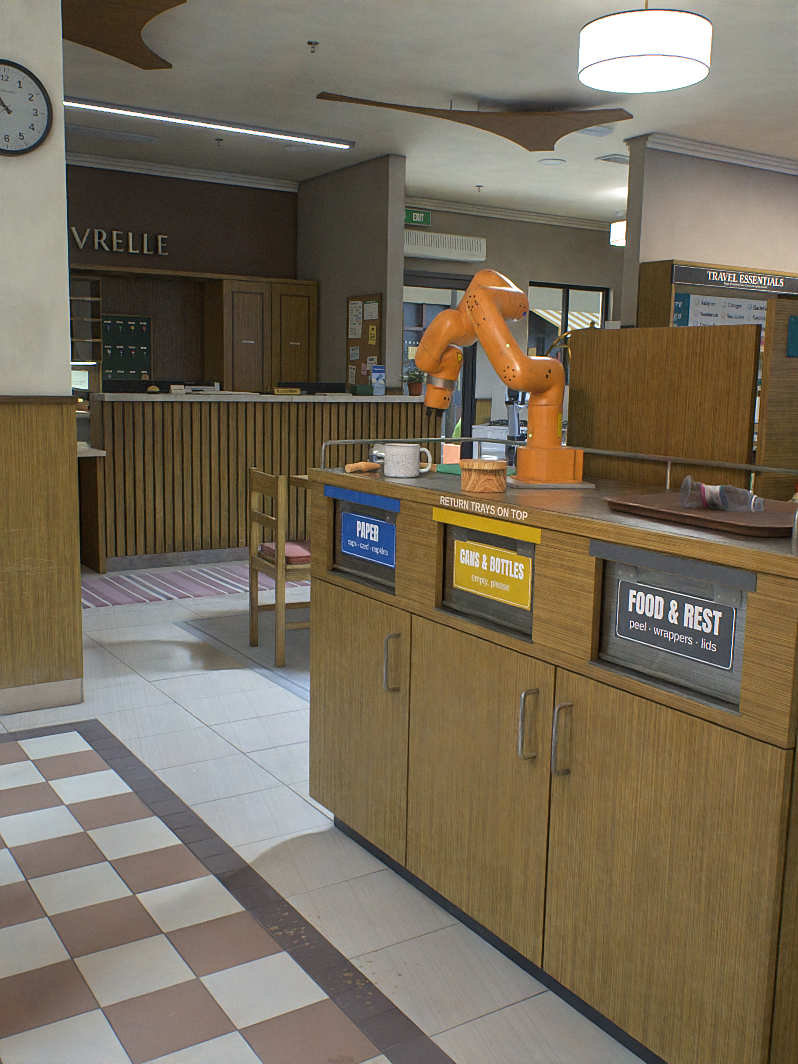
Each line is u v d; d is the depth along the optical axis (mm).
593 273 11253
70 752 3416
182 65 5766
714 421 2315
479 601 2180
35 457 3696
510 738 2084
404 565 2374
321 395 7091
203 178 8764
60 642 3838
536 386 2326
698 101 6288
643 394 2490
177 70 5864
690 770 1688
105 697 3997
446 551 2269
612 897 1864
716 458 2318
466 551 2206
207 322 8876
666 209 7353
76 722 3707
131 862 2662
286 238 9270
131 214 8506
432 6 4765
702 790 1669
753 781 1583
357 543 2593
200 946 2280
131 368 8650
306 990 2125
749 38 5117
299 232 9269
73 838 2791
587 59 4163
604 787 1862
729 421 2281
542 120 6446
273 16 4942
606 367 2588
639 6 4710
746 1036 1627
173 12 4916
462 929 2372
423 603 2319
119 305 8538
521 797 2067
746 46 5240
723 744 1627
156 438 6457
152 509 6509
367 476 2530
